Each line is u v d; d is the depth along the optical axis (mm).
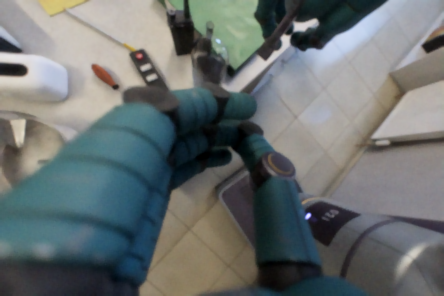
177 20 319
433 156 951
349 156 1439
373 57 1560
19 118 285
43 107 346
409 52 1646
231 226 1176
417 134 1057
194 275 1103
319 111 1393
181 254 1092
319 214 479
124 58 386
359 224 381
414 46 1669
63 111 354
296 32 317
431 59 1326
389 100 1578
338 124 1430
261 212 98
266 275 74
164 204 116
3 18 339
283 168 117
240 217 905
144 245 67
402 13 1678
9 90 291
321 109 1398
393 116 1341
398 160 1097
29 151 334
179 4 382
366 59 1539
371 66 1548
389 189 990
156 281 1050
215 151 173
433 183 846
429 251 278
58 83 330
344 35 1495
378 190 1037
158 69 402
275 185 106
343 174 1363
